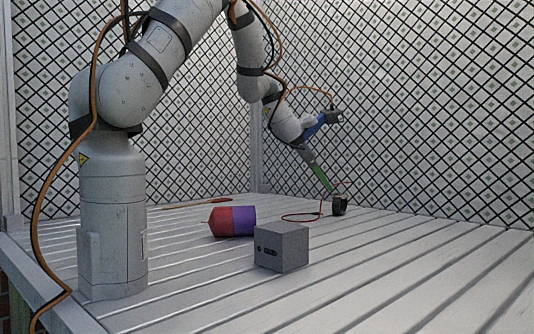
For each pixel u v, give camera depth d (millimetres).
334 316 467
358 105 1194
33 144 996
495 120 918
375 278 601
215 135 1404
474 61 946
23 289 636
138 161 534
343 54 1225
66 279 598
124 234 520
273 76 901
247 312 489
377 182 1158
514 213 899
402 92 1086
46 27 1005
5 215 918
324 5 1270
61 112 1039
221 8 667
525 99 872
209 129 1384
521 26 871
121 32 1144
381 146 1143
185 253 725
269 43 1468
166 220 1016
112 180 508
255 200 1336
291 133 977
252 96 935
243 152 1503
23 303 955
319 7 1286
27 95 982
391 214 1096
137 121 521
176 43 570
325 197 1307
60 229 922
